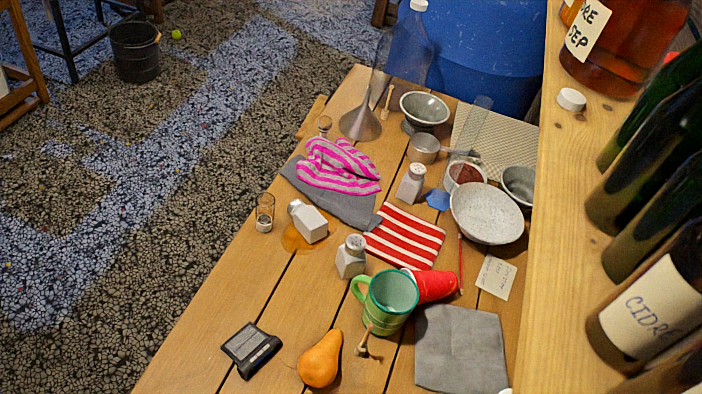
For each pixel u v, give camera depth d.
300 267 0.931
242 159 2.304
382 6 3.340
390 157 1.199
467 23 1.317
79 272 1.742
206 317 0.825
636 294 0.384
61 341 1.552
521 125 1.388
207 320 0.821
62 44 2.289
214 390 0.742
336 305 0.888
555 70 0.815
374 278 0.814
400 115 1.327
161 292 1.753
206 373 0.758
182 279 1.807
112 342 1.588
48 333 1.560
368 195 1.093
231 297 0.860
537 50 1.363
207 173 2.202
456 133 1.303
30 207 1.893
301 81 2.830
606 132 0.708
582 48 0.758
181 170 2.186
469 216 1.091
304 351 0.815
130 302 1.702
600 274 0.509
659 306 0.363
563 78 0.800
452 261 1.007
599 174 0.632
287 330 0.836
